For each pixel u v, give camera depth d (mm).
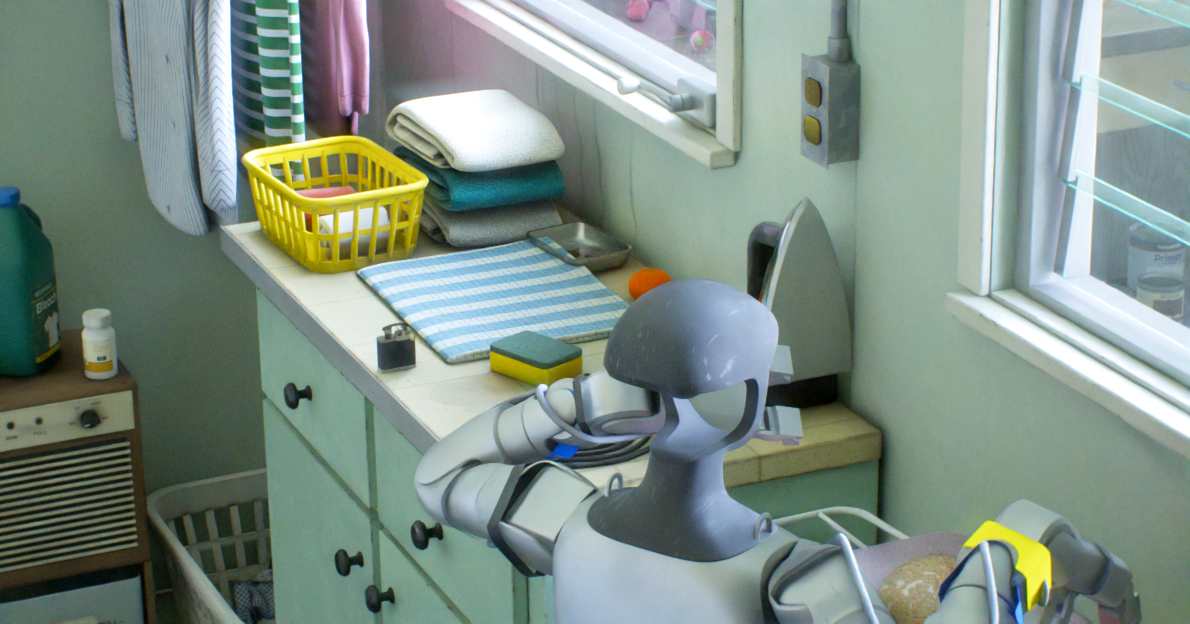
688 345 2147
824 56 3015
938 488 2966
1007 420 2812
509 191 3600
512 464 2464
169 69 3972
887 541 3093
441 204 3609
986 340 2827
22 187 4267
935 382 2938
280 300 3514
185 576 4286
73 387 4085
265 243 3660
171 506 4486
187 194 3948
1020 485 2808
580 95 3710
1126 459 2621
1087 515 2700
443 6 4144
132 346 4421
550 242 3595
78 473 4116
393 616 3372
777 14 3145
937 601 2606
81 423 4091
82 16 4223
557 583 2280
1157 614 2613
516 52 3900
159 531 4337
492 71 3997
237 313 4477
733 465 2967
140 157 4330
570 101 3745
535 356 3170
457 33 4106
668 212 3504
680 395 2201
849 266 3077
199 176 3941
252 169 3625
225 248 3721
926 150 2881
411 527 3151
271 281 3539
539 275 3493
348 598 3537
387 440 3288
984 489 2876
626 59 3615
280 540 3797
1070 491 2722
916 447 2998
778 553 2203
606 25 3773
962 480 2916
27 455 4075
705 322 2158
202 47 3773
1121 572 2183
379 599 3340
